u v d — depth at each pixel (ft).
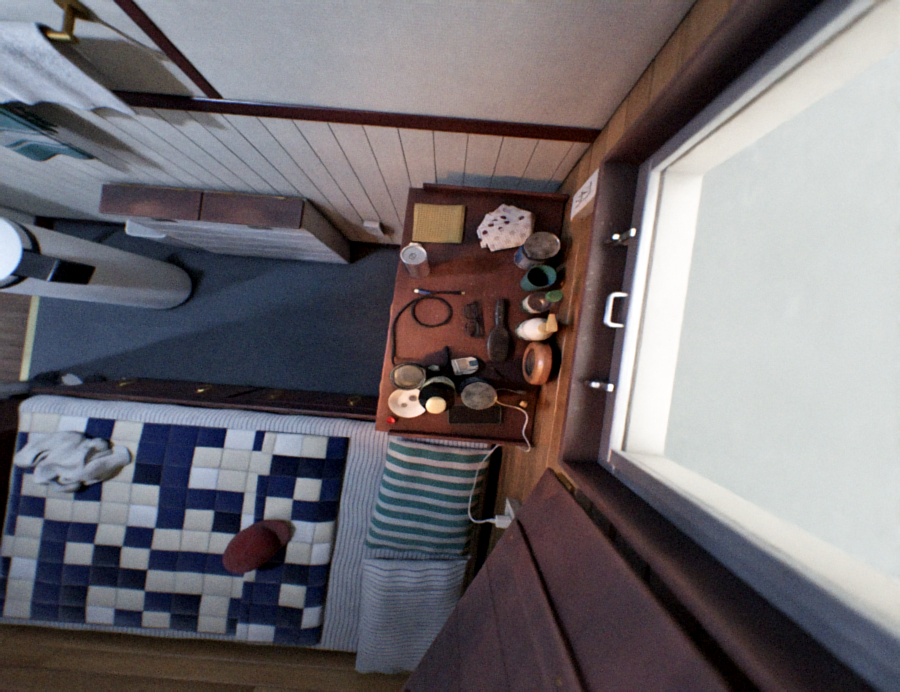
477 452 3.608
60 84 1.862
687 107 1.187
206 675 3.515
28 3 1.604
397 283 2.739
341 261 5.337
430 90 1.958
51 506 3.732
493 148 2.489
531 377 2.367
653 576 1.134
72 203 4.555
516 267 2.739
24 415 3.756
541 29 1.528
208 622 3.737
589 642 0.867
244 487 3.726
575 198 2.224
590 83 1.813
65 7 1.571
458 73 1.817
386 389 2.739
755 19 0.866
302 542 3.664
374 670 3.485
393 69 1.826
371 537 3.516
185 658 3.674
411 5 1.466
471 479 3.451
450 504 3.407
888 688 0.536
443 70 1.805
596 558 1.009
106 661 3.576
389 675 3.667
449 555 3.568
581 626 0.917
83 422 3.751
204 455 3.725
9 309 5.529
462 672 1.267
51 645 3.700
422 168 2.865
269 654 3.794
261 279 5.528
